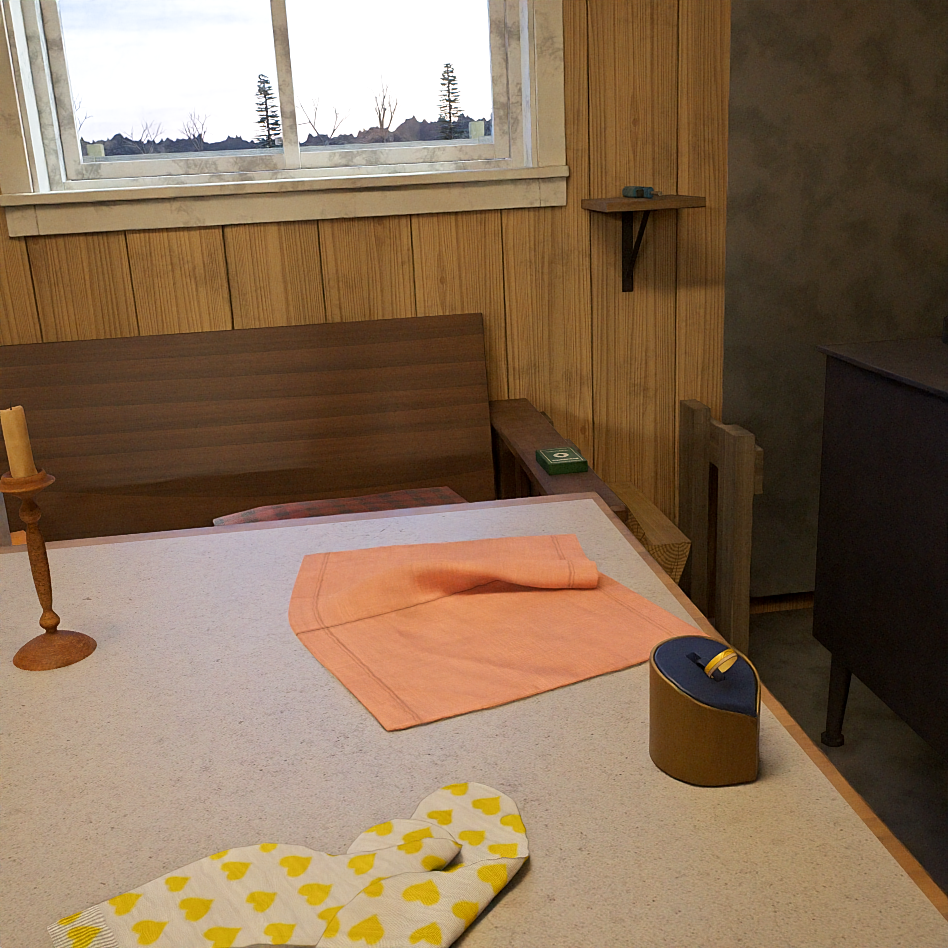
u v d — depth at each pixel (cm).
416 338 212.6
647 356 229.4
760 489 199.3
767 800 56.5
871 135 220.2
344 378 211.3
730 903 49.0
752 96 214.2
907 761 188.9
